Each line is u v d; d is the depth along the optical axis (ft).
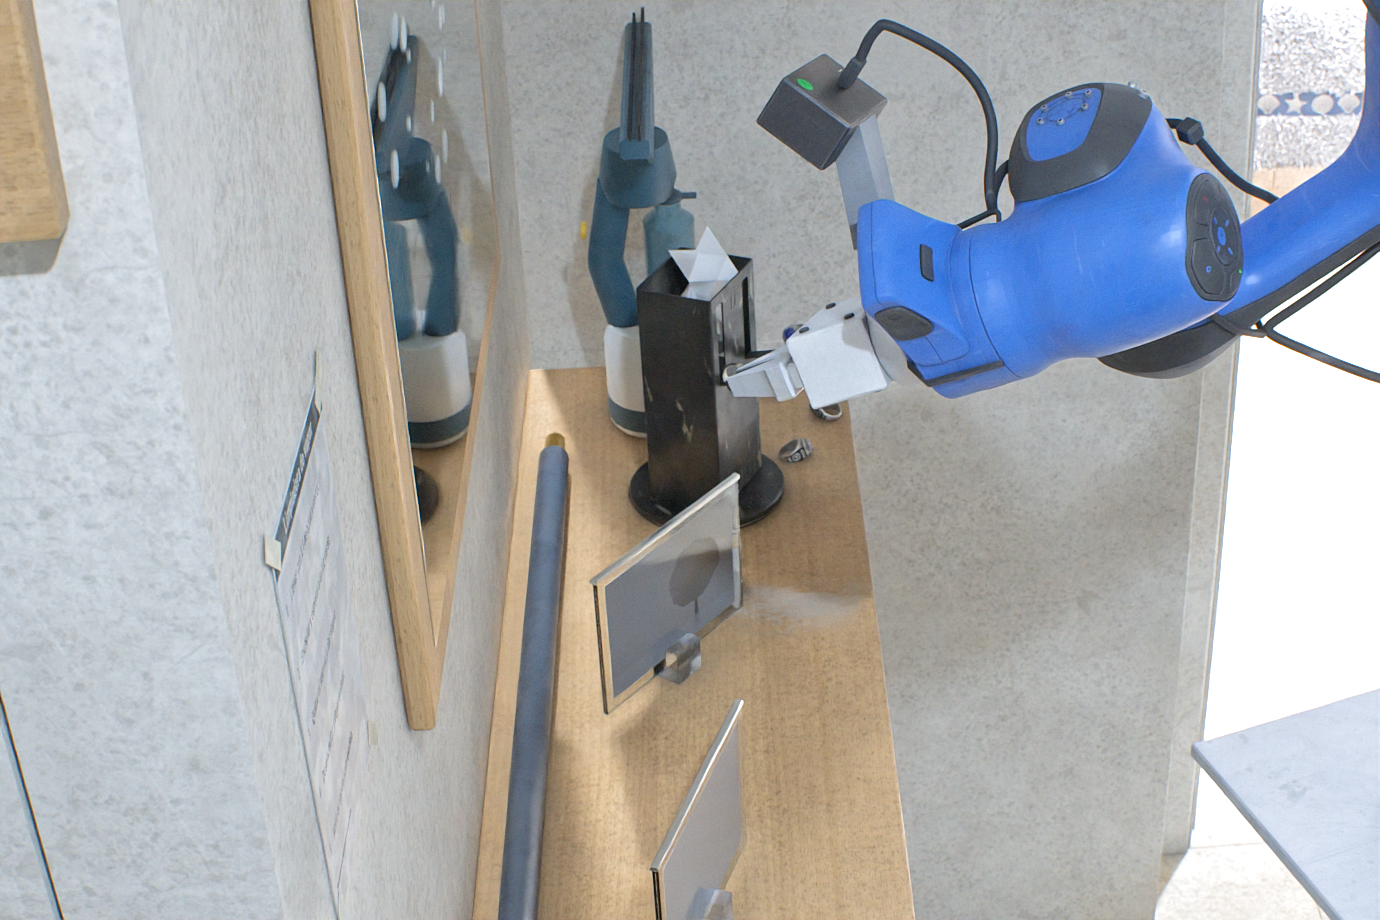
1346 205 4.165
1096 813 8.442
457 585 5.173
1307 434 12.074
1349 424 12.141
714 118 6.984
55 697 2.856
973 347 4.014
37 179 2.409
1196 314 3.896
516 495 6.576
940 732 8.230
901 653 8.043
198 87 2.756
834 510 6.423
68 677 2.839
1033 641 8.022
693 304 6.049
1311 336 13.001
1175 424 7.563
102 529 2.723
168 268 2.577
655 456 6.366
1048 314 3.939
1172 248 3.822
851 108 4.045
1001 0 6.784
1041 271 3.923
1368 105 4.144
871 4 6.791
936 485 7.681
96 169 2.475
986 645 8.029
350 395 3.818
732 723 4.917
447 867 4.748
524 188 7.101
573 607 6.079
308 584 3.337
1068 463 7.639
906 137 7.020
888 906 5.023
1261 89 13.532
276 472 3.161
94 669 2.832
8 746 2.909
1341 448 11.936
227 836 2.976
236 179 2.966
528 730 5.493
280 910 3.045
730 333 6.182
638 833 5.281
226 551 2.821
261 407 3.077
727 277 6.176
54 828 2.971
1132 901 8.680
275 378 3.182
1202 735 9.139
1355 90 13.551
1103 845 8.526
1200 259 3.836
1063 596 7.923
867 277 3.932
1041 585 7.897
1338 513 11.401
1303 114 13.678
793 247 7.215
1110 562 7.850
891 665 8.070
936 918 8.708
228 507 2.844
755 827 5.279
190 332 2.676
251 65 3.083
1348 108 13.657
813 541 6.294
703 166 7.068
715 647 5.894
